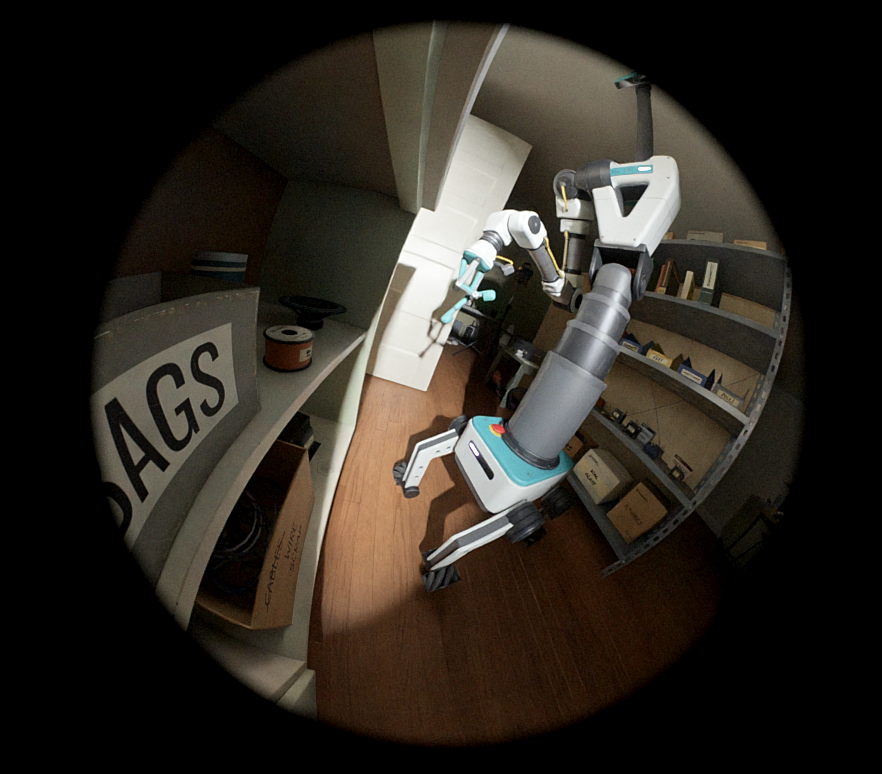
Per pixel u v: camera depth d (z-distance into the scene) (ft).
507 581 1.358
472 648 0.675
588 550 1.852
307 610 0.472
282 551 0.508
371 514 1.631
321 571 0.920
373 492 1.875
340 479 1.817
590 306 1.044
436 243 3.159
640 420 2.669
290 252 1.173
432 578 1.084
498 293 12.857
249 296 0.279
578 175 0.856
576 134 1.640
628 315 0.921
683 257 1.359
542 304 13.689
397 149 0.483
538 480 1.147
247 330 0.311
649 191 0.465
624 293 0.890
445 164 0.641
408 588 1.094
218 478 0.218
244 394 0.349
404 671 0.408
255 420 0.410
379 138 0.460
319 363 0.858
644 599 0.878
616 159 1.677
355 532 1.385
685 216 1.530
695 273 1.359
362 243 1.314
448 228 3.056
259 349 0.697
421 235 3.062
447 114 0.295
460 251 3.300
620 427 2.461
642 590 1.038
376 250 1.370
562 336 1.248
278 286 1.283
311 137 0.364
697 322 1.338
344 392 1.920
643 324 2.871
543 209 5.702
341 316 1.572
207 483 0.188
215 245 0.524
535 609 1.060
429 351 4.121
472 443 1.471
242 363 0.321
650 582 1.127
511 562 1.586
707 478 1.091
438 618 0.902
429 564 1.219
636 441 2.125
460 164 2.382
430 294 3.626
